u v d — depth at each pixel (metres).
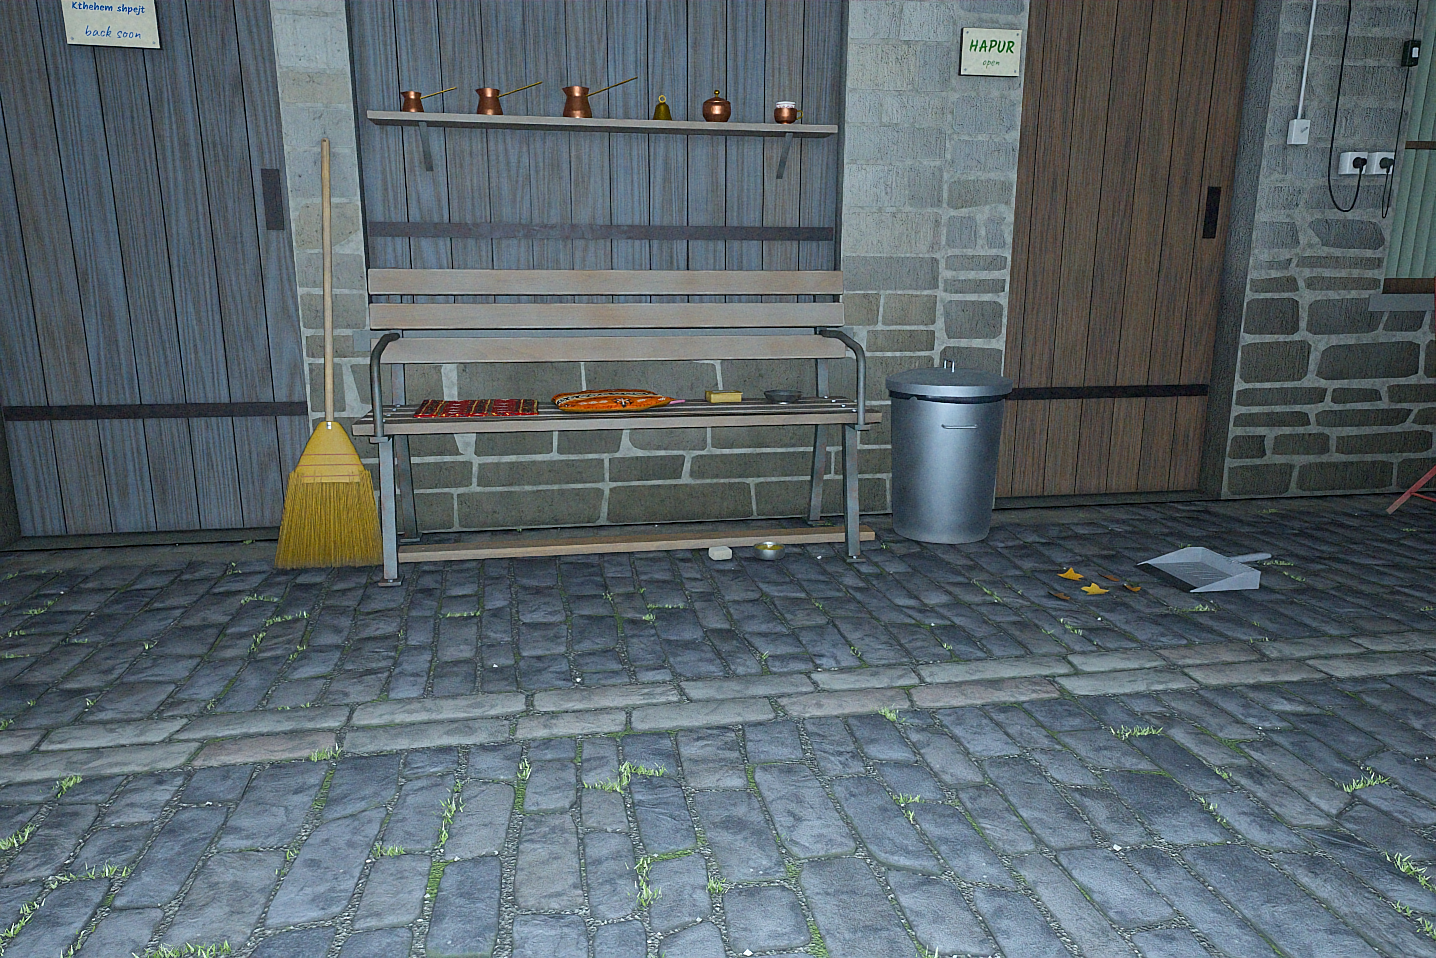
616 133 3.121
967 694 2.028
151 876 1.431
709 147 3.179
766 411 2.870
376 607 2.530
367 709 1.951
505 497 3.229
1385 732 1.882
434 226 3.077
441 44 2.980
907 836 1.526
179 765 1.743
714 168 3.196
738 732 1.877
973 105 3.227
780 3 3.126
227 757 1.767
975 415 3.003
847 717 1.937
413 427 2.631
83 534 3.178
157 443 3.133
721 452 3.329
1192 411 3.758
